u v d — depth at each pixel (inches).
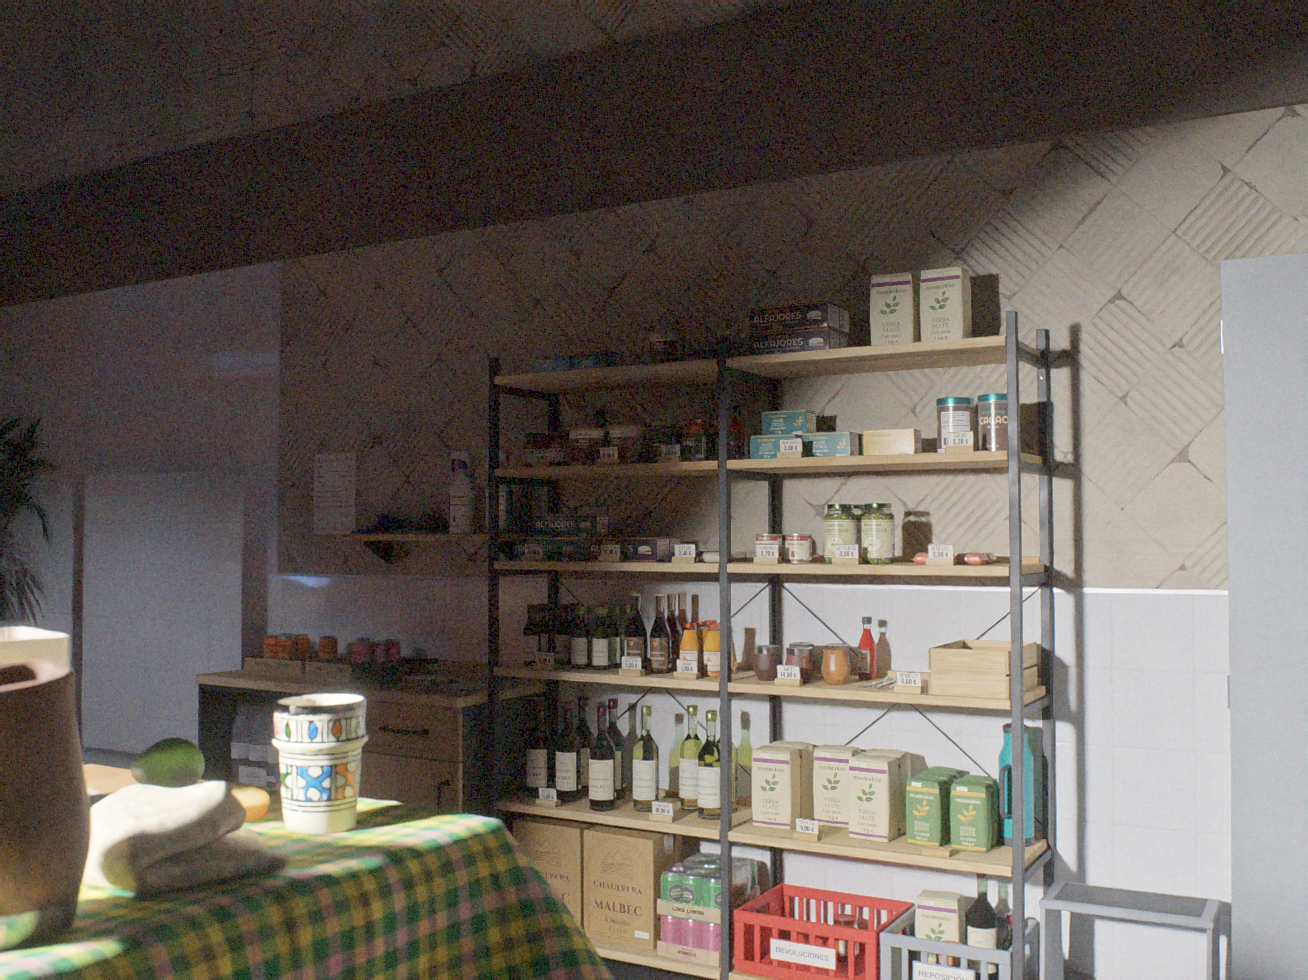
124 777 54.74
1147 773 123.54
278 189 186.81
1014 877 116.63
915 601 136.35
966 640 131.48
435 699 146.16
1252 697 100.59
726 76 149.01
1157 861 122.70
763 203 147.45
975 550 133.23
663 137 153.12
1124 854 124.31
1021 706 117.04
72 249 211.99
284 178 186.26
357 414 178.72
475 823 45.83
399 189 174.53
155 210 201.16
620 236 157.36
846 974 129.04
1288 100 117.94
